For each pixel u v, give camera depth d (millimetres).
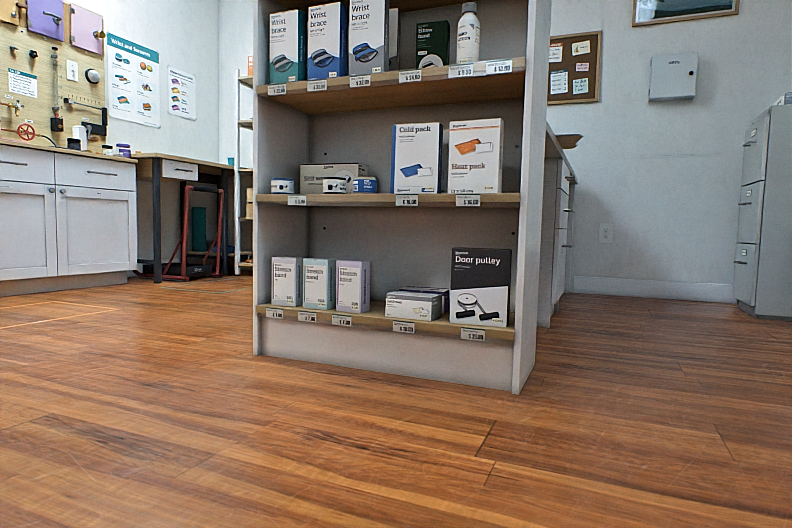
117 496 751
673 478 846
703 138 3009
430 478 827
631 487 813
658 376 1442
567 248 3280
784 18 2821
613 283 3242
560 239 2163
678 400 1240
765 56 2866
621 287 3225
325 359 1490
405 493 779
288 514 715
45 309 2276
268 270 1595
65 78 3027
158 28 3782
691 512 744
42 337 1741
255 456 891
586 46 3218
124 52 3526
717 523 718
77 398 1158
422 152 1347
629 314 2510
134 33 3596
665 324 2260
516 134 1500
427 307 1355
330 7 1413
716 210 3007
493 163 1271
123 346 1643
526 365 1358
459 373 1330
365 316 1401
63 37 2987
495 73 1249
